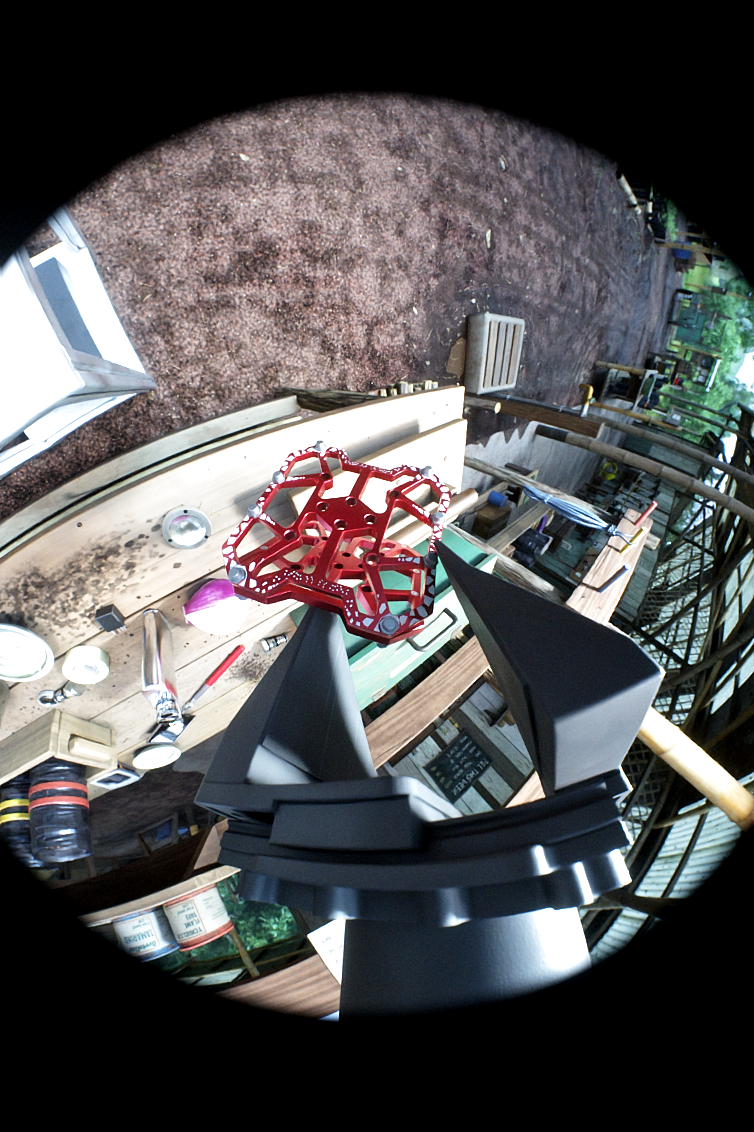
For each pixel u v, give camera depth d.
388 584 0.441
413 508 0.116
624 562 0.507
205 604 0.252
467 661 0.553
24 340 0.086
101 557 0.203
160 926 0.160
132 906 0.153
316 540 0.153
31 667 0.179
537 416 1.247
